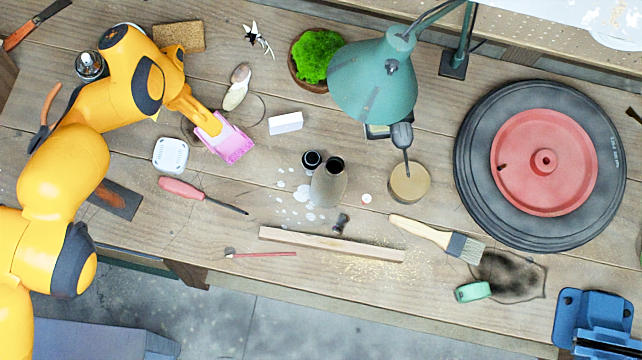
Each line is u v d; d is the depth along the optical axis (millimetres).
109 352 1781
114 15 1915
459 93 1931
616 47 1573
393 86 1353
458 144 1842
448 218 1868
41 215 1296
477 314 1827
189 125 1873
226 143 1840
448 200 1877
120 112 1564
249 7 1941
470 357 2641
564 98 1857
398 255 1797
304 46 1858
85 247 1298
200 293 2626
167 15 1924
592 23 575
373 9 1761
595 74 1923
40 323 1784
